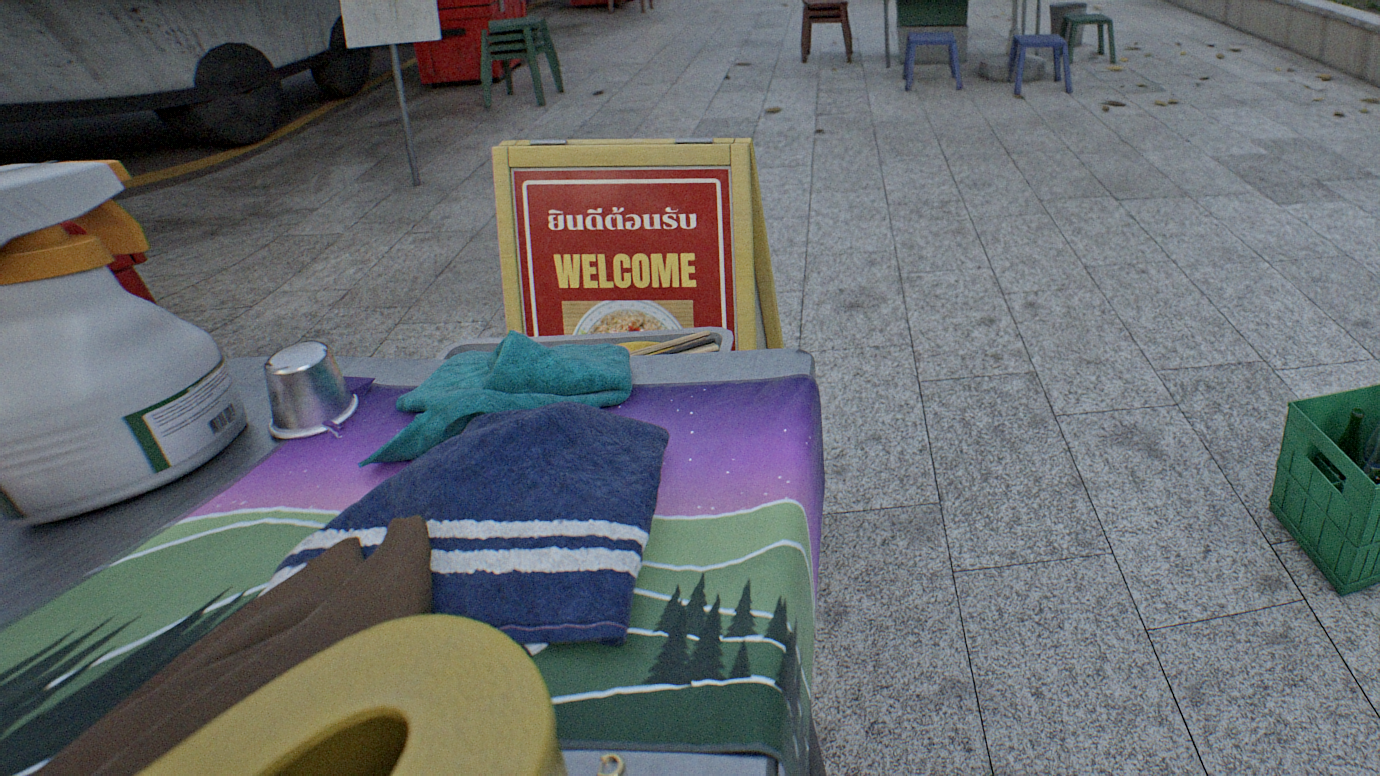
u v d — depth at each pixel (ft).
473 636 0.960
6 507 1.694
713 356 2.345
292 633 1.301
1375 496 4.140
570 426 1.742
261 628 1.309
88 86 10.885
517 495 1.562
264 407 2.006
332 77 15.302
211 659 1.273
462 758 0.810
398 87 10.434
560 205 4.287
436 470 1.559
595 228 4.305
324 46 14.951
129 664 1.401
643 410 2.092
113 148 12.694
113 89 11.063
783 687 1.356
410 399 2.002
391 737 1.018
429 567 1.399
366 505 1.531
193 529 1.634
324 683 0.902
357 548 1.458
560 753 0.933
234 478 1.757
